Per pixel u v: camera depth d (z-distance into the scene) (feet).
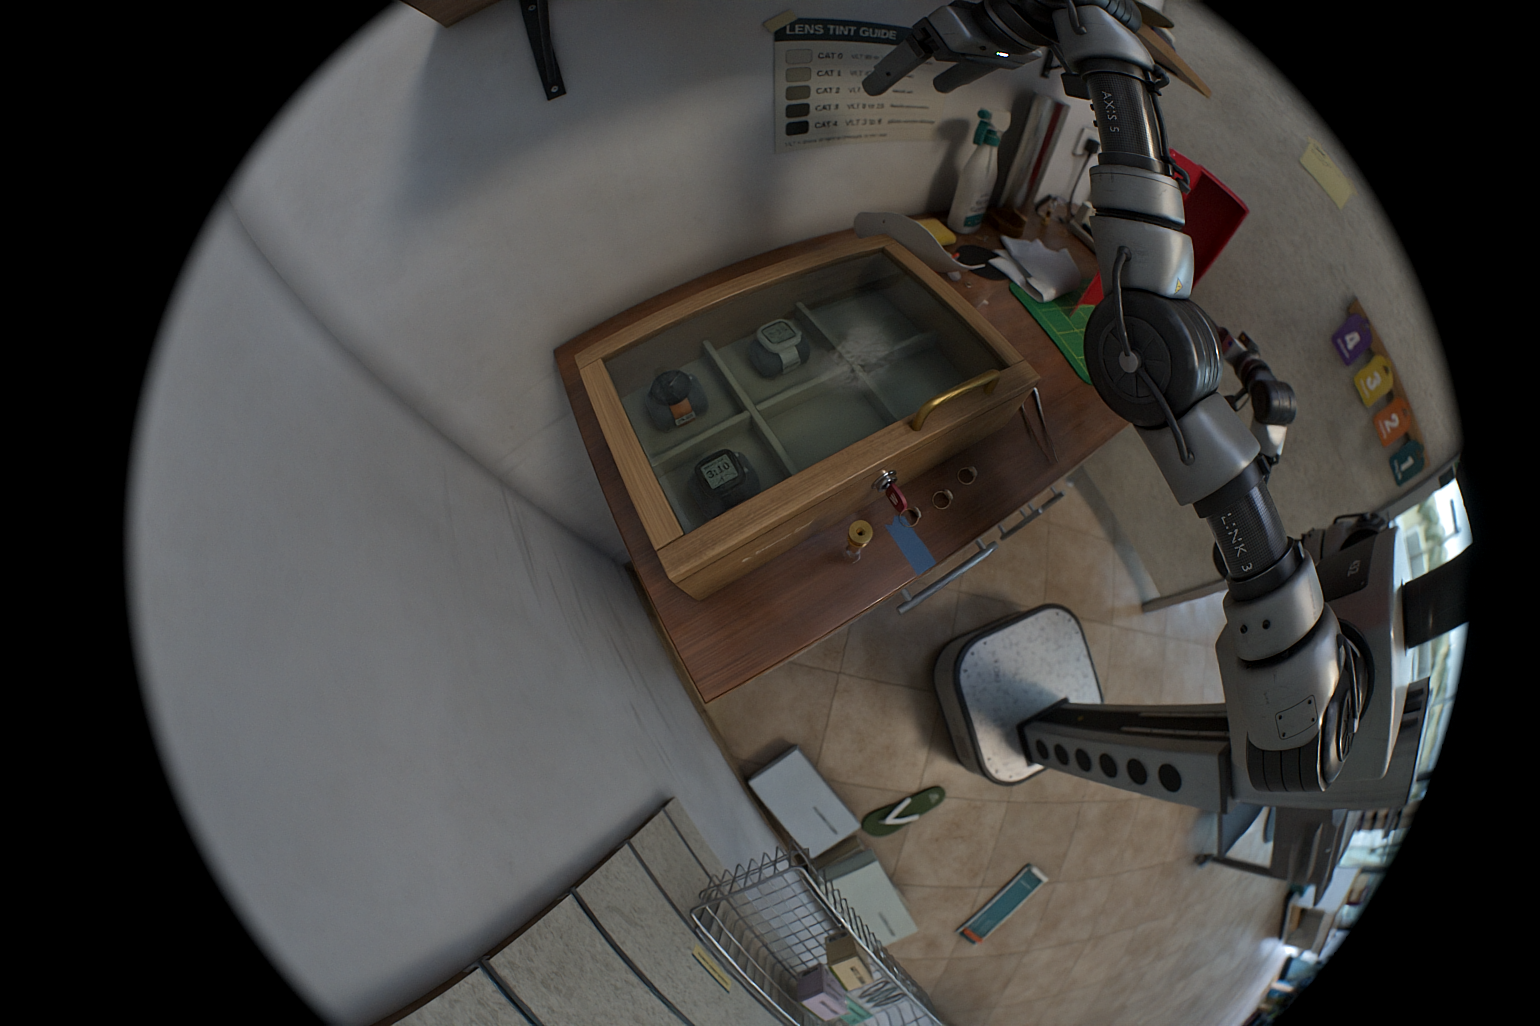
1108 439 1.508
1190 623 4.102
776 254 1.805
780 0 0.562
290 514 0.515
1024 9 0.253
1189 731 1.399
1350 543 0.626
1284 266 0.949
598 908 0.885
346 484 0.795
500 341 1.421
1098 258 0.652
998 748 3.031
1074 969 2.672
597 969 0.657
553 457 2.279
